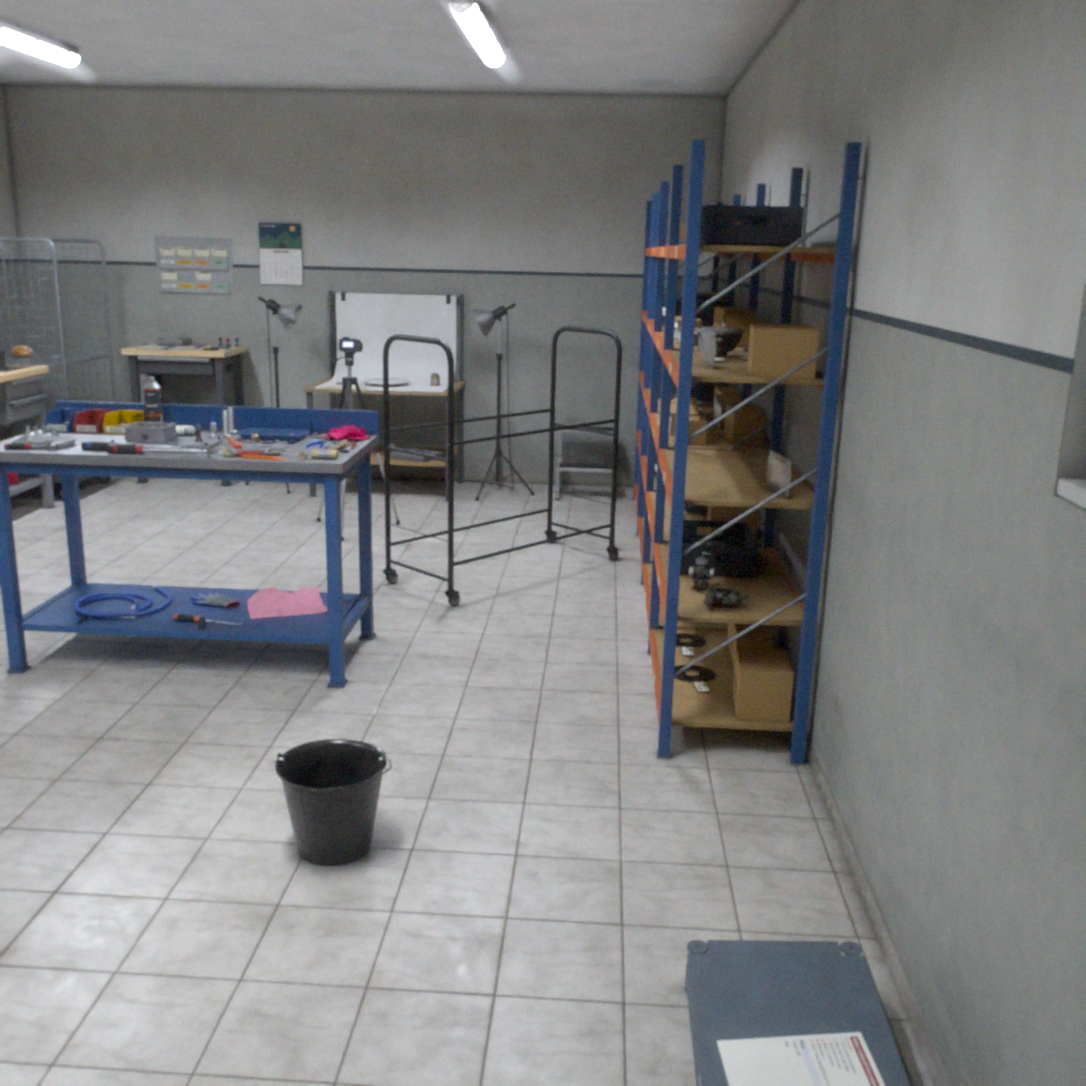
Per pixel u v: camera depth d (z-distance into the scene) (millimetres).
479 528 6653
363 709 4017
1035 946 1785
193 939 2670
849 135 3425
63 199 7649
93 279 7781
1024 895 1838
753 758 3701
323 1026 2383
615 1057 2312
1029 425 1892
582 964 2611
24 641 4290
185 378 7925
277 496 7368
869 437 3022
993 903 1976
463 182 7456
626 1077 2258
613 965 2610
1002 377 2029
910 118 2727
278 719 3916
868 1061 2137
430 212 7520
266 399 7929
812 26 4148
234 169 7526
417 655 4561
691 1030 2330
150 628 4229
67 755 3605
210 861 3008
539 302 7632
